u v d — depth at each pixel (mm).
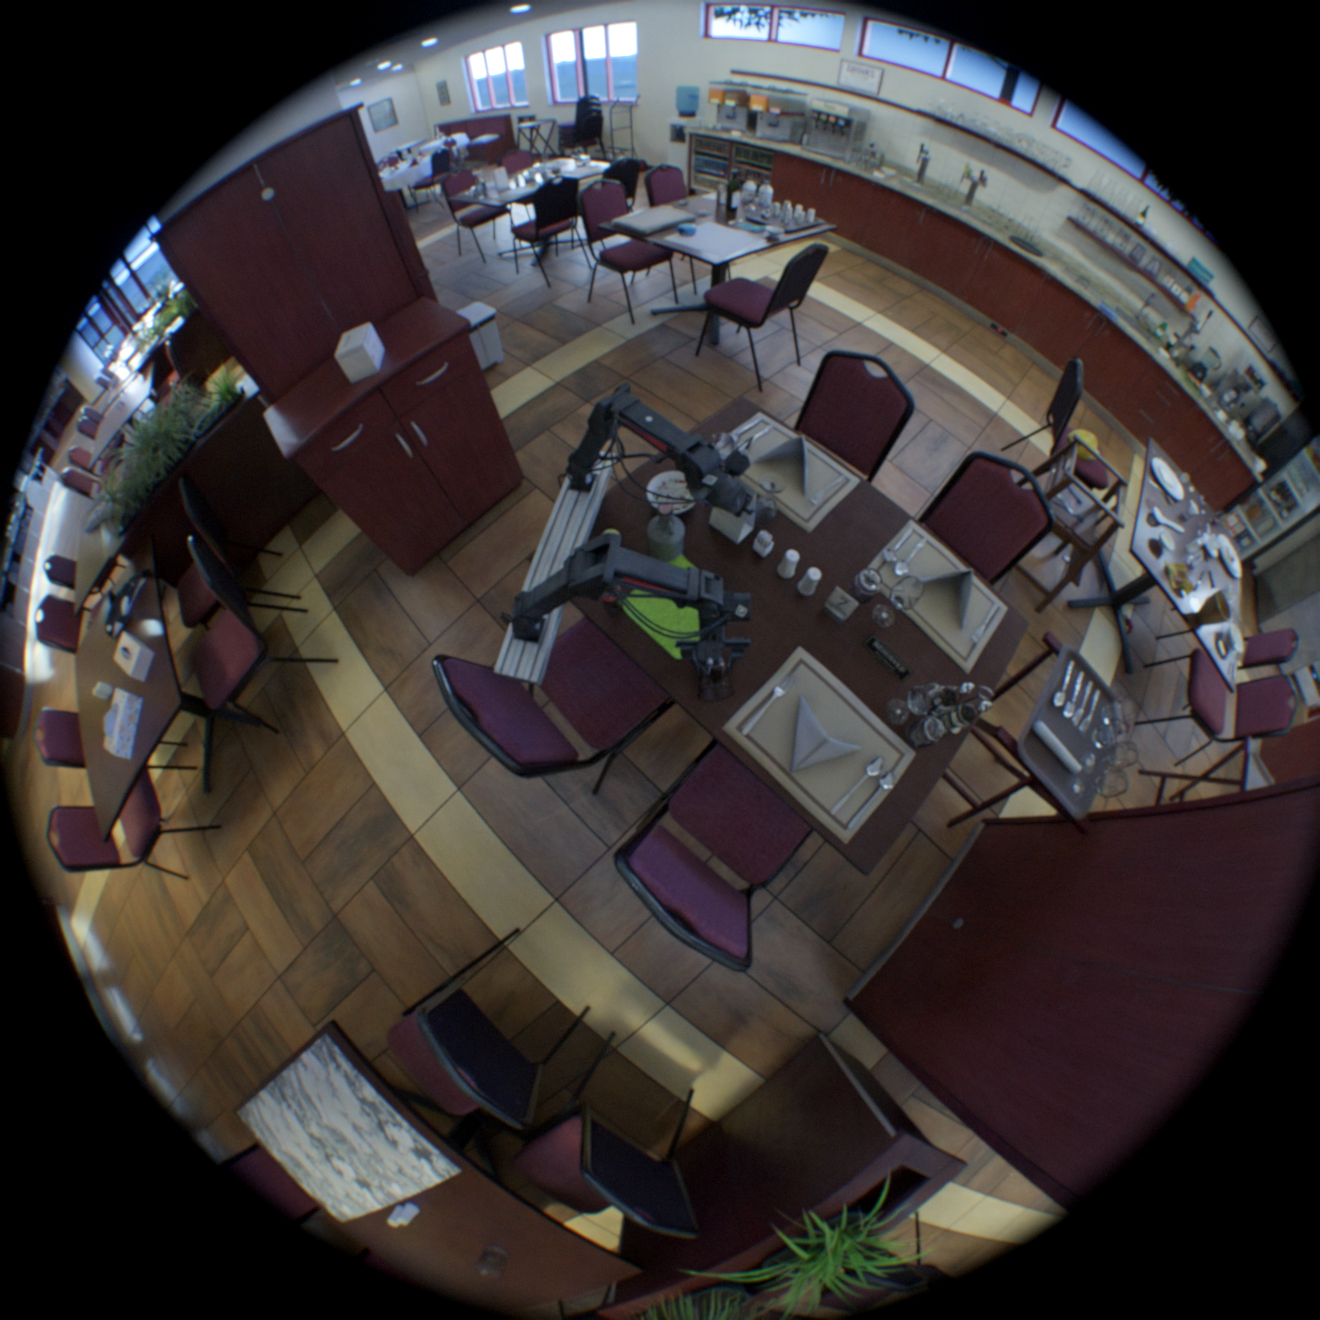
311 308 1060
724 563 1266
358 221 926
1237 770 1716
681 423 2399
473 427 1689
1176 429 2069
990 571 1485
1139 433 2407
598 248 3190
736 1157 1015
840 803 1056
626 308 2805
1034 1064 606
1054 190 1696
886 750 1101
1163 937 550
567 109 3642
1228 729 1816
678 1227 571
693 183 3585
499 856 1700
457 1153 725
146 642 1189
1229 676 1164
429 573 2100
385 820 1727
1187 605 1268
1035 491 1198
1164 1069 298
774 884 1677
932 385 2602
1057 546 2146
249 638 1498
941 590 1245
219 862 1593
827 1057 1245
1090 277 2102
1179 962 459
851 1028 1467
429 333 1255
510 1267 537
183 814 1652
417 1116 762
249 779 1748
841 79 1912
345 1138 684
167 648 1181
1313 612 1386
